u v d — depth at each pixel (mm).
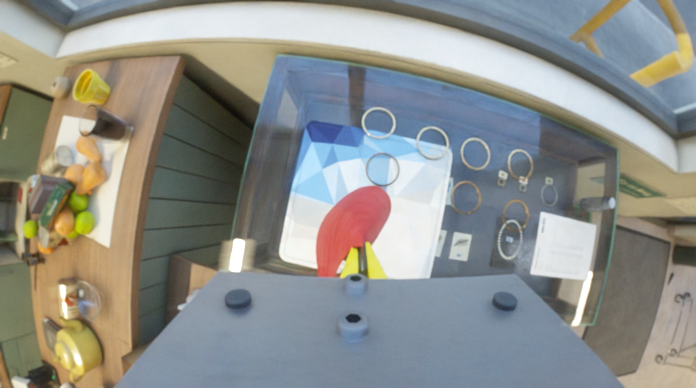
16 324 867
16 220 1031
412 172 539
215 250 1161
